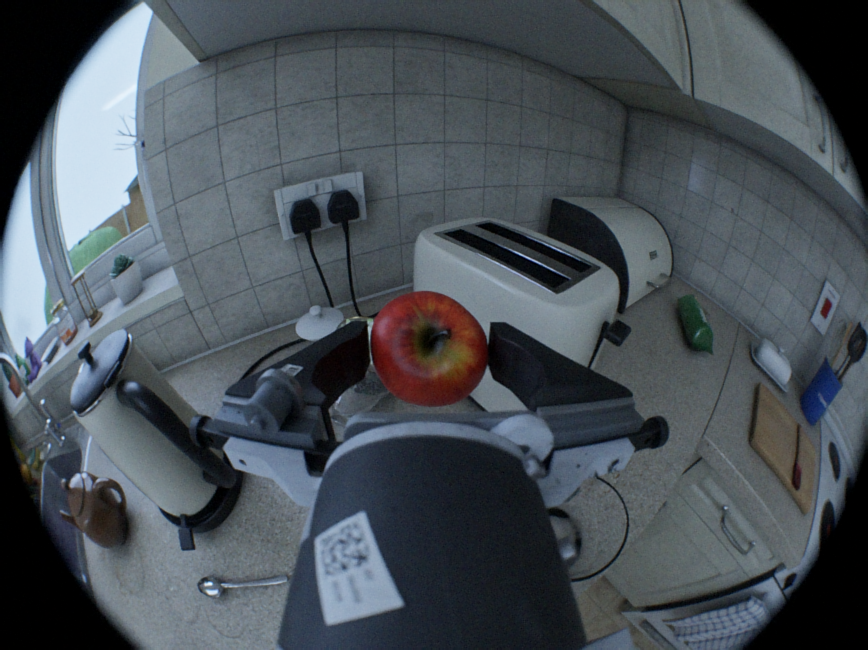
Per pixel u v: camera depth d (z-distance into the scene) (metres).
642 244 0.544
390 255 0.555
